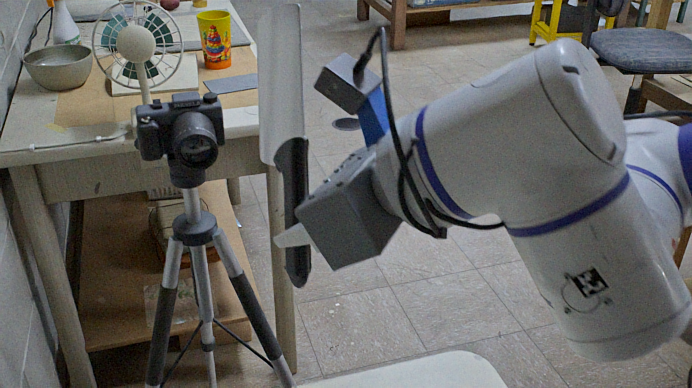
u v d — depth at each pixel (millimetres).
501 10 4799
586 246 464
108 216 2043
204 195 2152
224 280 1774
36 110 1400
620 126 476
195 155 871
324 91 532
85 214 2053
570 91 430
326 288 2083
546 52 455
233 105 1424
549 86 438
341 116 3204
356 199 531
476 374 775
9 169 1271
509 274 2145
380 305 2014
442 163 487
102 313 1660
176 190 2118
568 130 435
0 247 1223
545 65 446
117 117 1370
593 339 490
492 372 778
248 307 1054
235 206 2499
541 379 1759
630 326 474
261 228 2372
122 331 1604
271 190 1465
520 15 4689
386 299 2038
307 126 3107
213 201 2120
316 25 4479
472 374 775
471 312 1987
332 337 1894
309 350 1850
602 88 474
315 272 2153
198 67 1623
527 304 2019
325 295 2054
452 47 4089
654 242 477
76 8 1939
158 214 1865
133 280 1773
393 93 3453
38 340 1411
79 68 1469
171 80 1492
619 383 1747
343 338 1891
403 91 3477
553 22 3750
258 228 2372
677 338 1893
